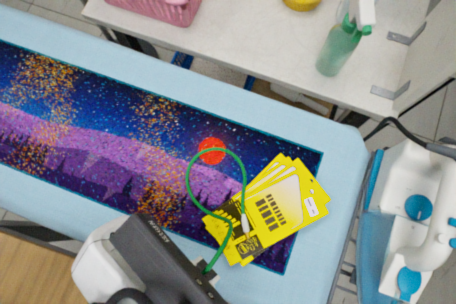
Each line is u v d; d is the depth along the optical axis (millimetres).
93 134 554
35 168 541
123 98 570
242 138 553
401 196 469
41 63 585
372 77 668
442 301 1237
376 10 705
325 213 499
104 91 573
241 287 496
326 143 551
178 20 661
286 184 509
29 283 508
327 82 665
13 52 591
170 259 232
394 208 466
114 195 530
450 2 551
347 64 674
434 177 463
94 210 525
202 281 239
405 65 662
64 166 541
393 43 686
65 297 503
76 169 540
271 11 704
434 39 561
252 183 517
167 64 584
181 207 526
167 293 228
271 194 506
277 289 497
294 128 557
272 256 509
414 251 403
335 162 544
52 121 560
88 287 284
